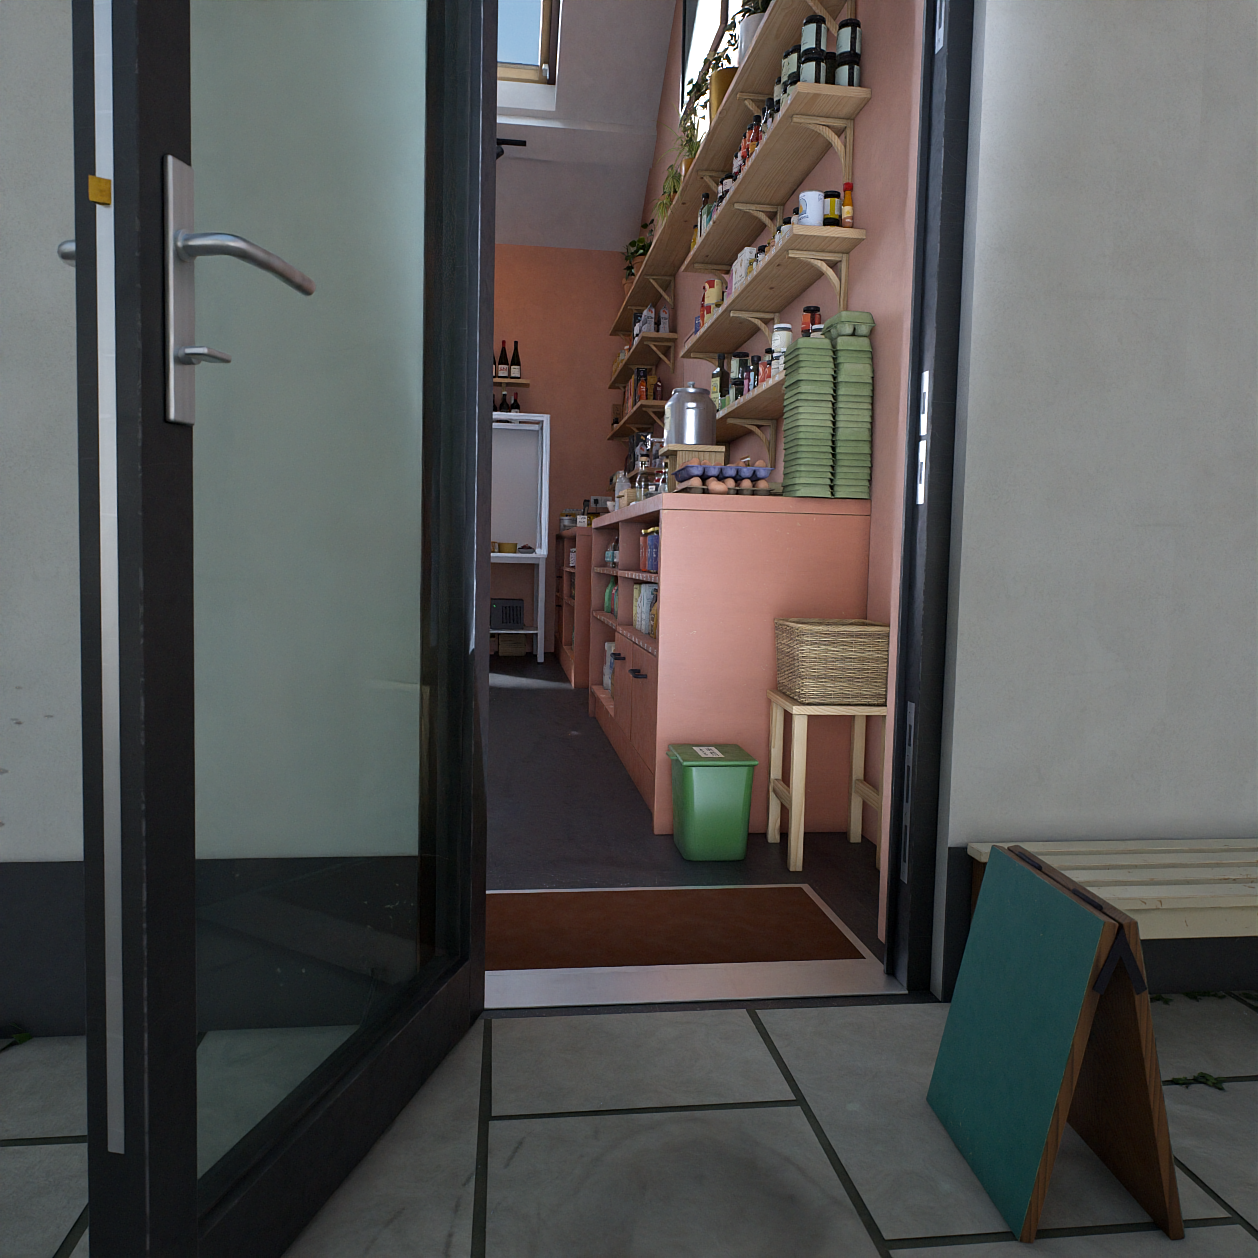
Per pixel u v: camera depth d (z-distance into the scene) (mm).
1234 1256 1123
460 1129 1336
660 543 2745
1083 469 1733
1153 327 1732
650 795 3053
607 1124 1356
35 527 1513
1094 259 1709
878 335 2775
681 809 2570
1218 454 1765
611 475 8001
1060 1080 1128
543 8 6387
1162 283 1728
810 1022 1669
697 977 1830
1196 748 1799
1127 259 1717
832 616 2813
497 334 7805
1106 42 1685
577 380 7913
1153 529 1758
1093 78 1686
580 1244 1118
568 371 7898
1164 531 1761
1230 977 1832
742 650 2785
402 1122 1349
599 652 4799
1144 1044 1129
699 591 2757
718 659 2777
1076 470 1731
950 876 1744
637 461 6225
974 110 1689
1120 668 1768
